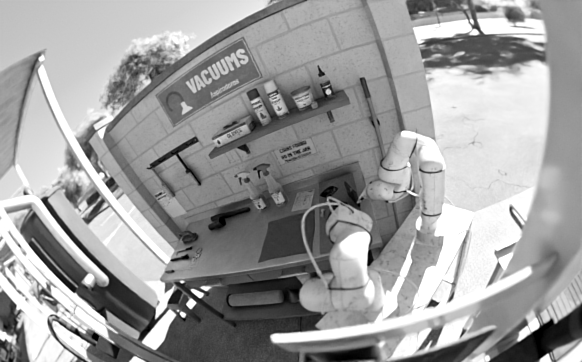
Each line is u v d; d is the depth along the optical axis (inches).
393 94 43.46
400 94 40.78
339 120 49.06
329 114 45.70
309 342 8.32
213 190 62.38
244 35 38.36
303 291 18.76
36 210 39.00
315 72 42.97
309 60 41.50
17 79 23.84
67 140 51.04
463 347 8.74
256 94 41.38
